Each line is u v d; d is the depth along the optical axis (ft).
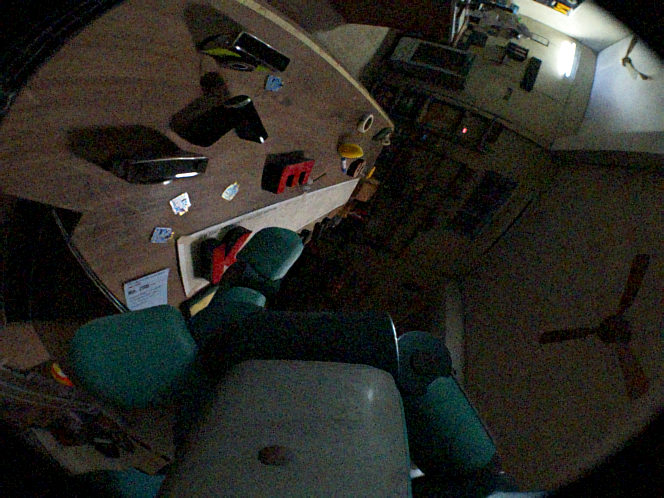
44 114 0.191
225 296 0.225
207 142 0.785
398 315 14.999
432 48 5.206
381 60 6.142
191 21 0.282
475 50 5.086
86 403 2.055
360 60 5.152
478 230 10.462
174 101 0.599
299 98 1.248
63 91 0.190
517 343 4.716
